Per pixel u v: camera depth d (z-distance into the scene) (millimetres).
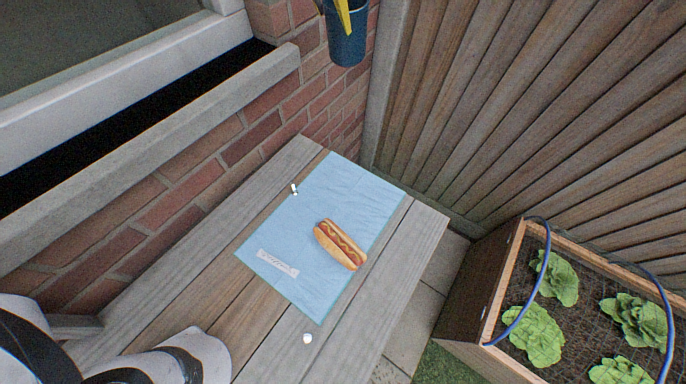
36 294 409
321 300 530
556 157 878
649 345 846
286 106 692
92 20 1279
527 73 749
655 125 669
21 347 196
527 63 729
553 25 641
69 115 384
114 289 531
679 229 819
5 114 344
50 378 202
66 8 1190
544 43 676
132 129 416
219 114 481
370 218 635
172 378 327
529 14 653
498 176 1080
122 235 480
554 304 947
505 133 921
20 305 218
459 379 1145
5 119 339
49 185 355
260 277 552
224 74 502
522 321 882
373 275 560
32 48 1168
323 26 649
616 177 814
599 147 777
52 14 1165
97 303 514
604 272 996
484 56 777
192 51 484
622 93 657
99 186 371
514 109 838
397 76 1018
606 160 797
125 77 417
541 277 734
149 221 514
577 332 898
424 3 770
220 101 468
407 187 1525
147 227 518
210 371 412
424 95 1003
